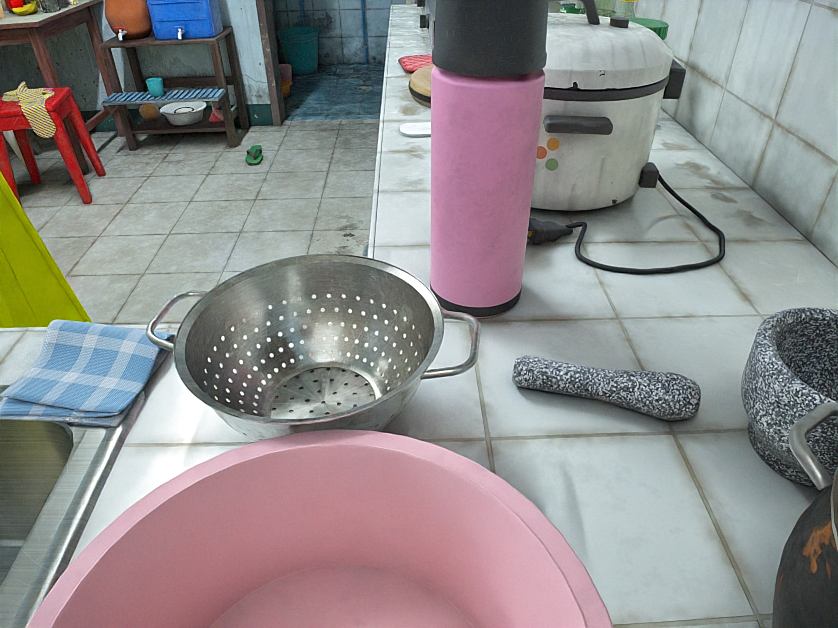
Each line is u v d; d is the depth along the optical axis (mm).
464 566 330
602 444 447
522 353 534
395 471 334
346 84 4060
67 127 2706
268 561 350
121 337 522
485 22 413
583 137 668
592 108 647
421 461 325
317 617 337
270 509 339
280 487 337
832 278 631
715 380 503
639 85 644
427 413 475
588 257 667
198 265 2156
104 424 458
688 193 804
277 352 484
